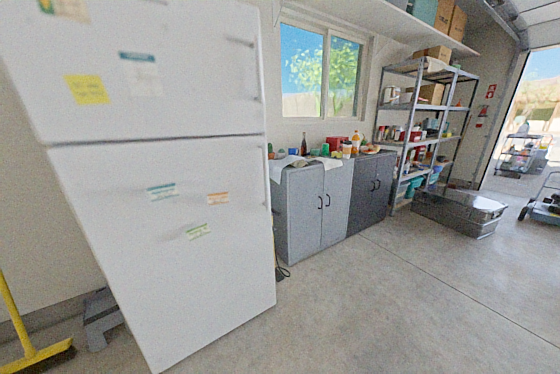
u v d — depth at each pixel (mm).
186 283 875
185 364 1003
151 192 651
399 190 2506
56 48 487
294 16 1560
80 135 554
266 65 1481
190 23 618
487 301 1327
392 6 1550
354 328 1166
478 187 3332
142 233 716
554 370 961
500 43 2797
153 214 718
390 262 1700
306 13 1583
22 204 996
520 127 4098
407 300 1342
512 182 3760
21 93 477
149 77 600
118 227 669
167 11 580
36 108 497
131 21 545
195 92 680
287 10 1506
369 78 2157
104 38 526
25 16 449
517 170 4048
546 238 2009
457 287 1440
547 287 1431
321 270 1619
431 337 1113
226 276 988
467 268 1621
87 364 1009
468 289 1422
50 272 1134
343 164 1659
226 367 989
